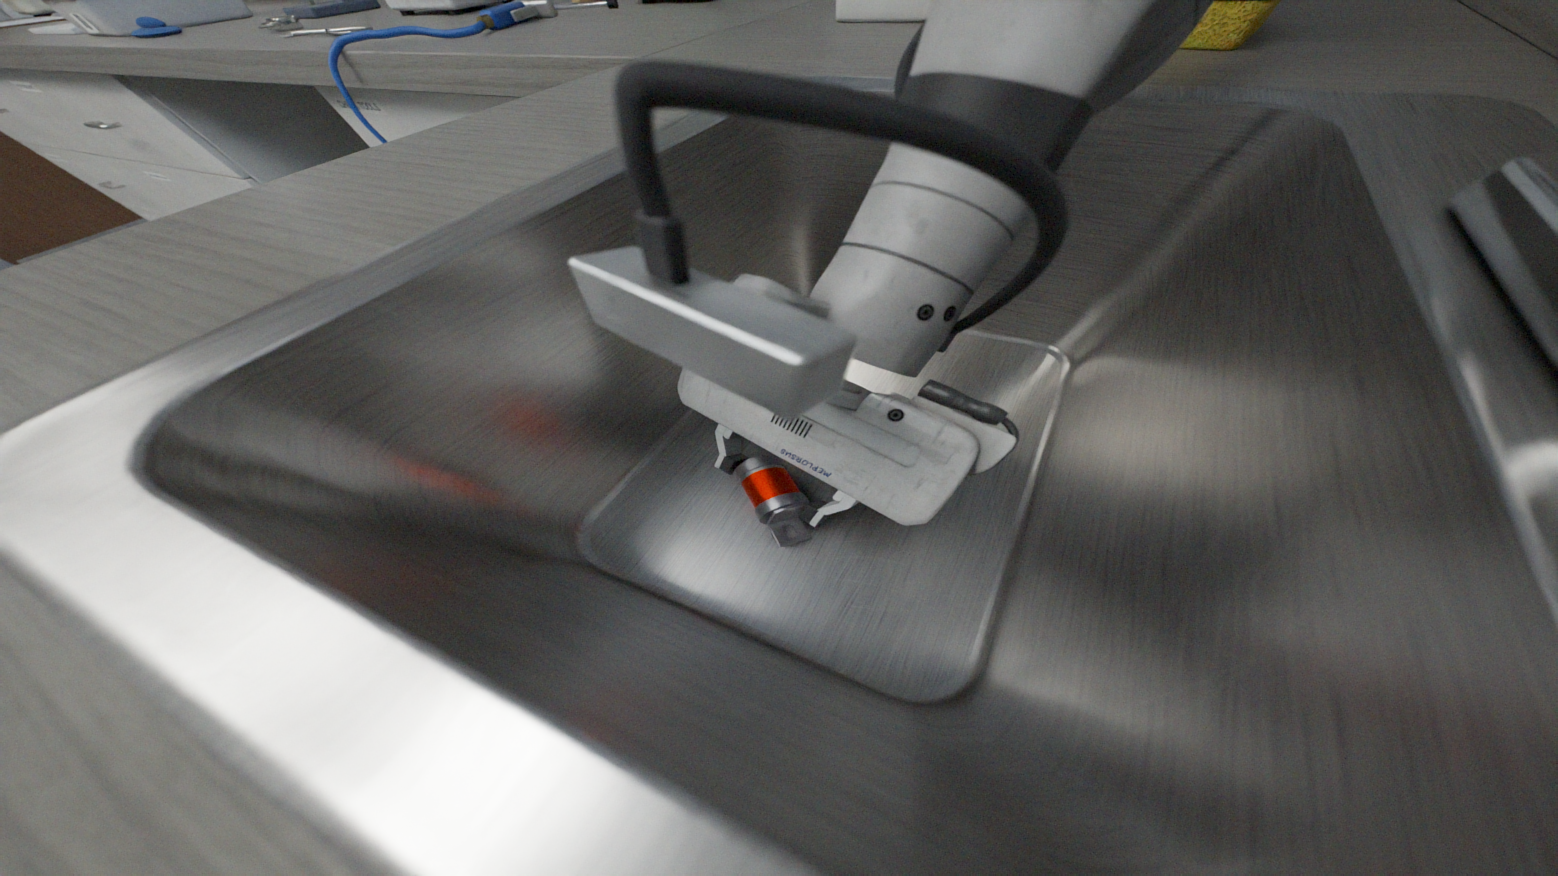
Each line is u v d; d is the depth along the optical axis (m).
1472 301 0.106
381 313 0.142
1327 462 0.108
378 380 0.150
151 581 0.078
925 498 0.196
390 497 0.160
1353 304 0.127
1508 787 0.059
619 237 0.210
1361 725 0.076
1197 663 0.111
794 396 0.094
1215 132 0.215
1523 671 0.063
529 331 0.191
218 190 0.972
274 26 0.594
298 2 0.909
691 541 0.274
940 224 0.142
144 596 0.077
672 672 0.109
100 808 0.059
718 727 0.084
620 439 0.283
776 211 0.321
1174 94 0.215
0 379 0.123
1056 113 0.119
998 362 0.360
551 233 0.180
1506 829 0.058
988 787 0.115
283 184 0.211
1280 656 0.094
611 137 0.228
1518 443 0.080
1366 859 0.067
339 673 0.067
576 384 0.229
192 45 0.564
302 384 0.133
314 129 0.917
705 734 0.078
